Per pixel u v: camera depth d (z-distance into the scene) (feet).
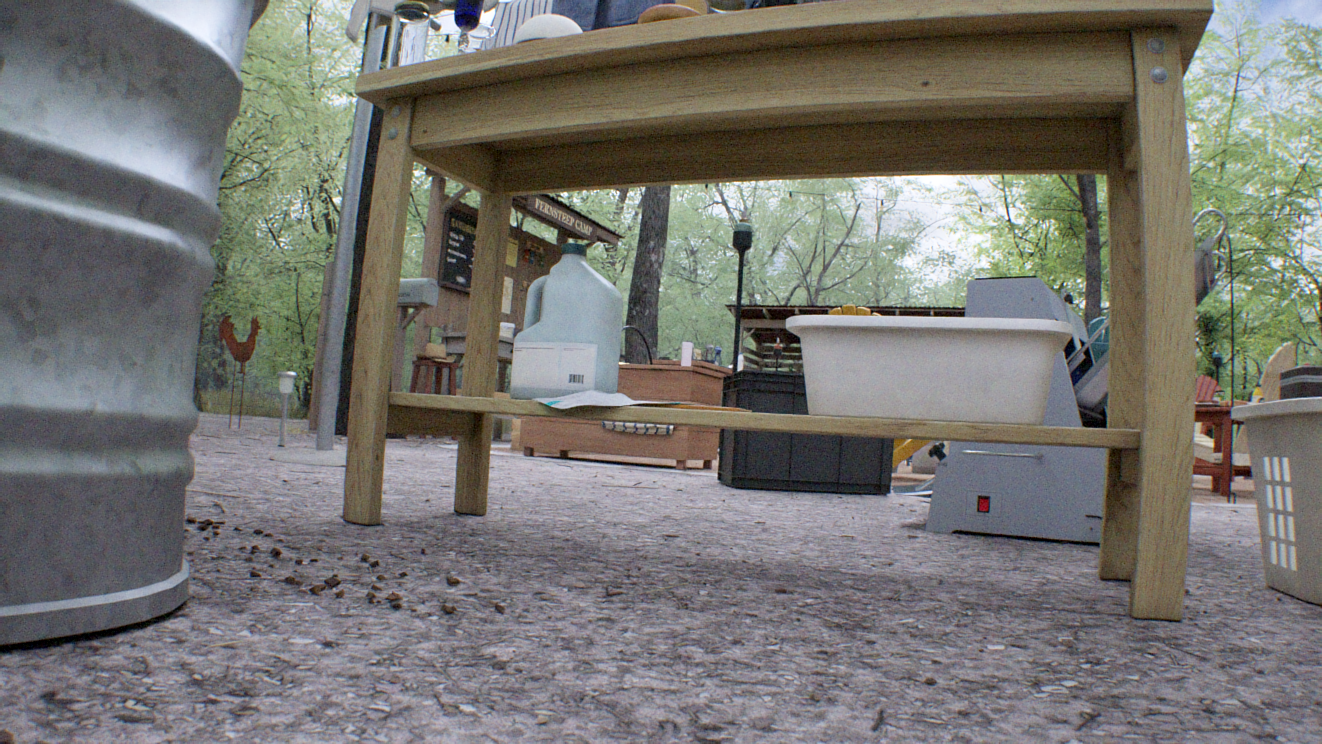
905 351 3.382
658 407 3.833
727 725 1.655
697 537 4.844
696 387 13.661
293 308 34.575
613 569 3.533
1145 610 2.751
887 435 3.308
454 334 21.803
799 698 1.861
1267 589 3.351
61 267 1.614
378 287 4.248
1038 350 3.179
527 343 4.311
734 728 1.638
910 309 42.047
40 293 1.568
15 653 1.471
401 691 1.685
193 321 2.123
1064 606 3.044
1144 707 1.755
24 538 1.532
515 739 1.486
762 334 49.640
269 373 33.286
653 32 3.626
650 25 3.636
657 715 1.694
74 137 1.616
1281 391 10.273
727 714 1.726
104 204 1.710
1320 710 1.625
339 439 14.447
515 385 4.329
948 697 1.882
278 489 5.416
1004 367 3.228
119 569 1.781
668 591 3.119
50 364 1.599
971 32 3.221
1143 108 2.919
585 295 4.218
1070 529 5.189
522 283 26.076
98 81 1.658
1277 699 1.740
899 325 3.332
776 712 1.753
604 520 5.410
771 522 5.960
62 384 1.629
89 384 1.698
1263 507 3.431
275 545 3.269
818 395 3.539
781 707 1.790
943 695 1.899
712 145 4.693
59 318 1.616
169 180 1.870
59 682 1.374
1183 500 2.743
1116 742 1.532
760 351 50.462
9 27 1.434
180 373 2.042
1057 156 3.959
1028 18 3.036
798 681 2.002
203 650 1.752
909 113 4.169
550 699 1.745
